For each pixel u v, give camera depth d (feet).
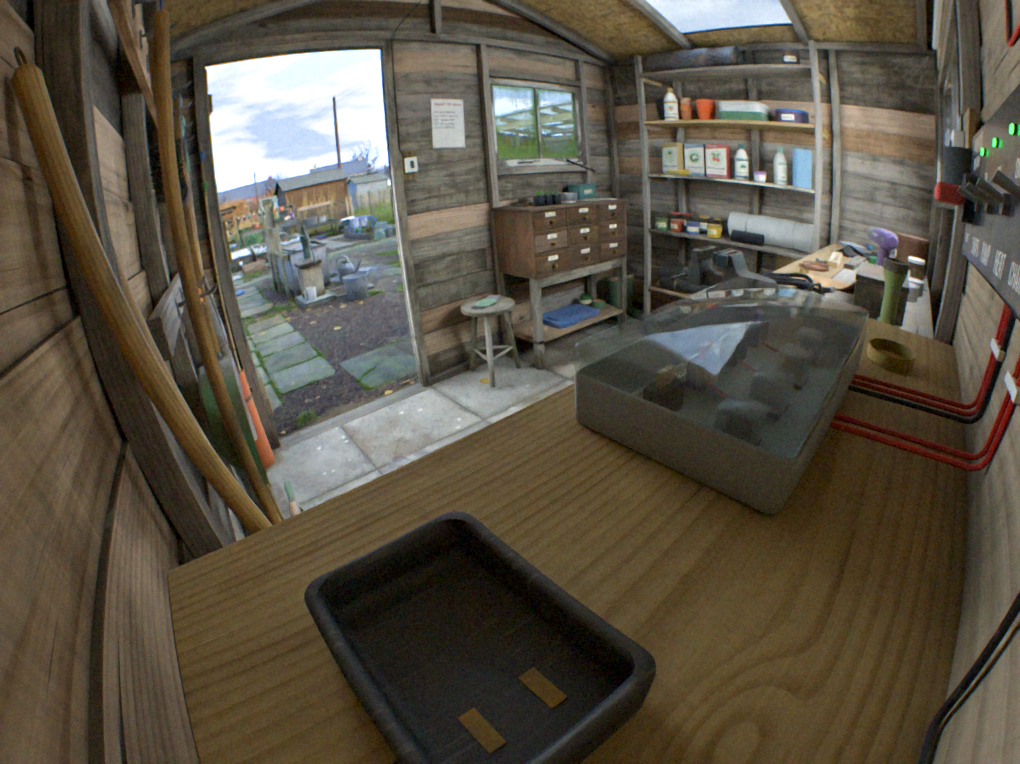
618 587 0.643
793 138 6.493
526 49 7.339
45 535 0.415
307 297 15.313
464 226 8.141
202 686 0.438
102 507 0.713
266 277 23.425
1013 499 0.370
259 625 0.569
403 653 0.519
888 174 5.274
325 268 16.911
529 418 1.135
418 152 7.001
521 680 0.476
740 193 7.939
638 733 0.410
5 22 0.320
